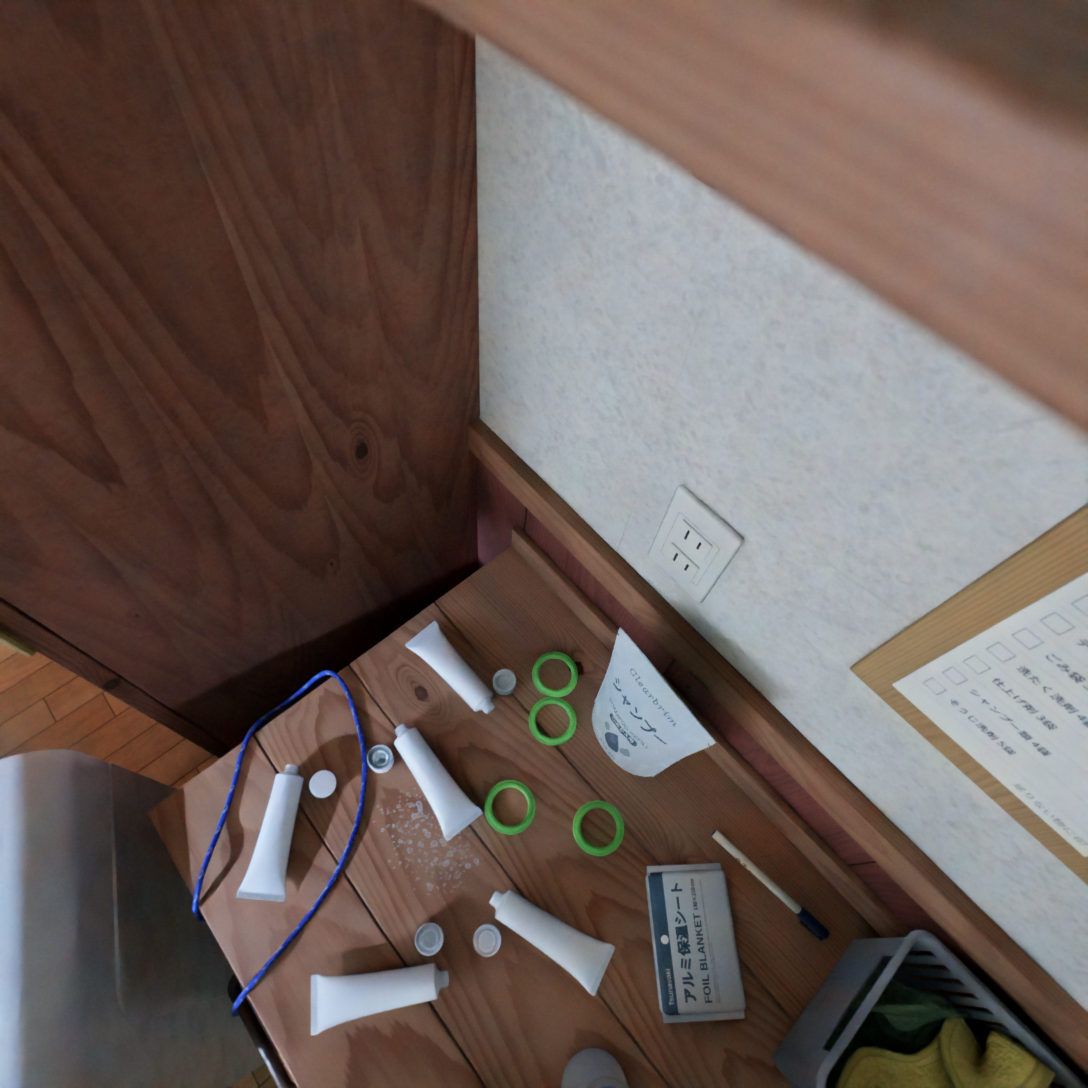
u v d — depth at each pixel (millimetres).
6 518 451
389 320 571
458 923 669
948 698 435
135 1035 677
